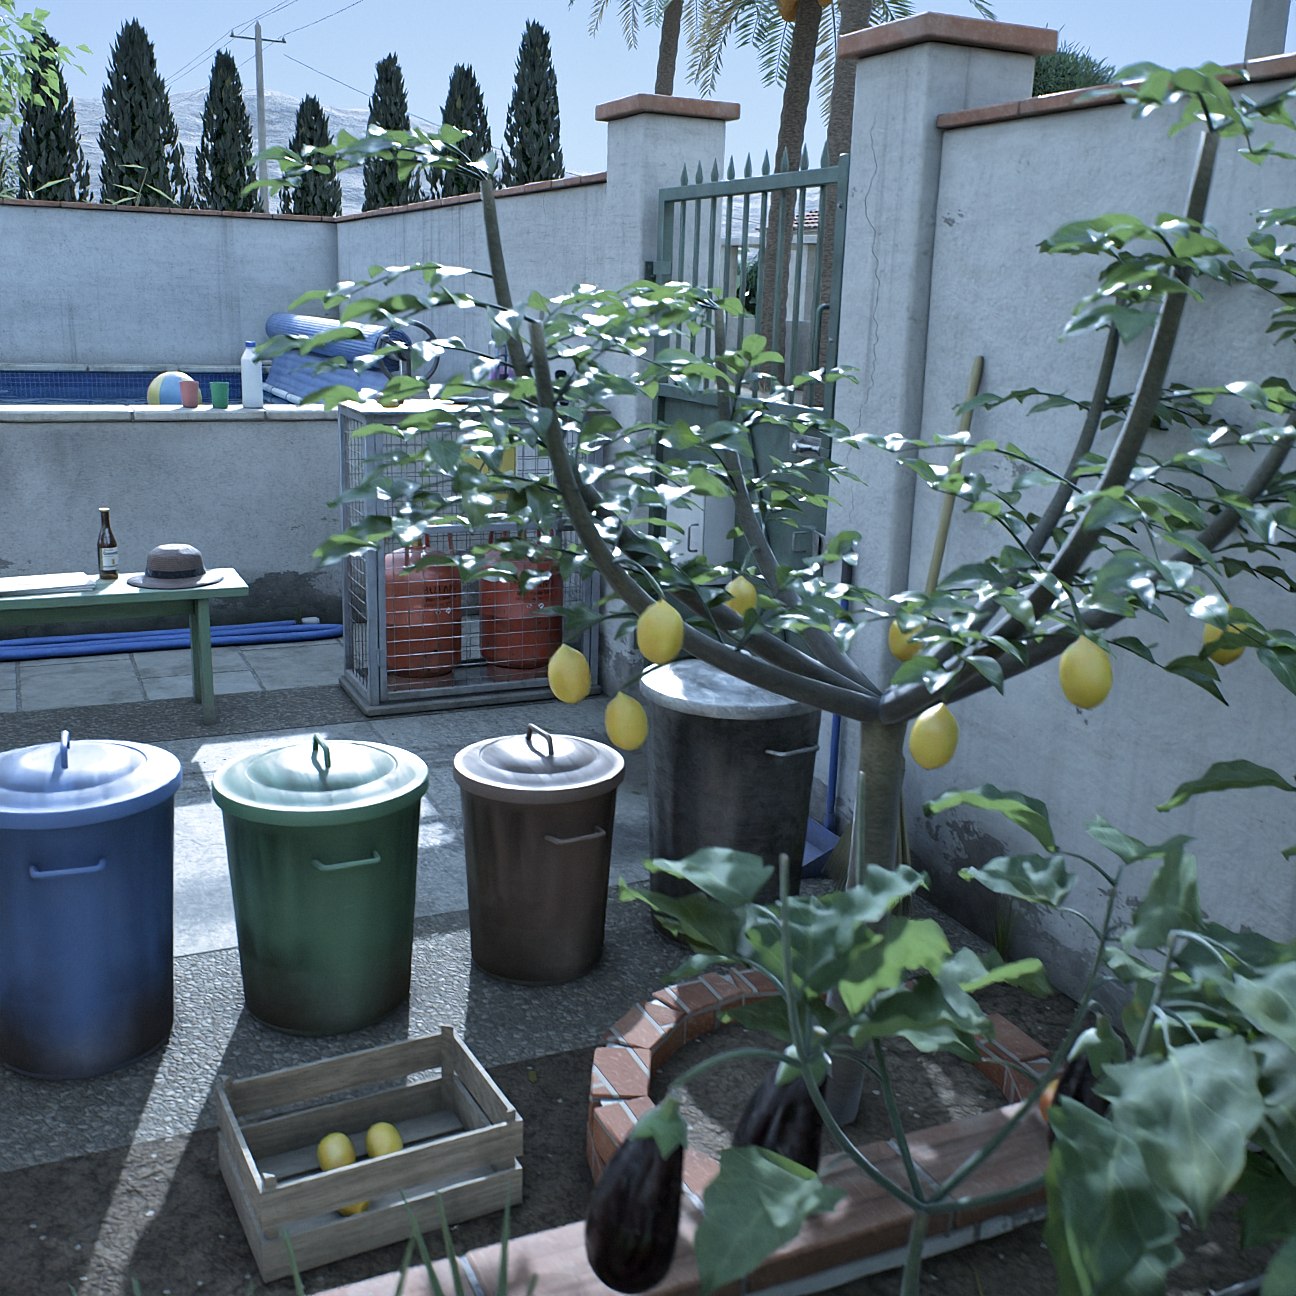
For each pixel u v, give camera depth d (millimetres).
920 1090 2314
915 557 3227
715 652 1863
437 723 4505
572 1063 2541
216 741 4252
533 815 2696
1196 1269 1498
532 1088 2456
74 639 5293
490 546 1728
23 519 5156
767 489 3872
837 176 3380
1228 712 2417
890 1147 1587
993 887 1346
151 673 4961
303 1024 2588
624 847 3545
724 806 2869
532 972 2804
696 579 2425
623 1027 2374
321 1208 1964
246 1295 1930
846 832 3206
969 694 2040
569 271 5057
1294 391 2152
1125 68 1251
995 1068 2339
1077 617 1558
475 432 1909
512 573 2017
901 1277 1470
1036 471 1579
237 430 5408
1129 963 1358
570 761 2769
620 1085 2199
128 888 2386
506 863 2740
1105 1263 866
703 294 2417
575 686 1842
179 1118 2332
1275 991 887
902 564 3258
